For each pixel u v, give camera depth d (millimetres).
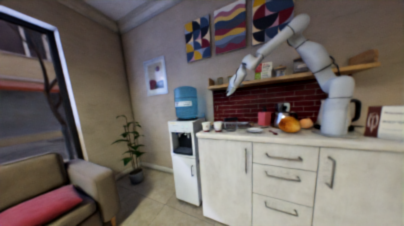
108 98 1605
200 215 1063
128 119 1876
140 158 2075
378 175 503
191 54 1293
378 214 524
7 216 624
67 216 715
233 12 1049
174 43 1386
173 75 1470
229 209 861
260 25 979
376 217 528
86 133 1383
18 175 805
